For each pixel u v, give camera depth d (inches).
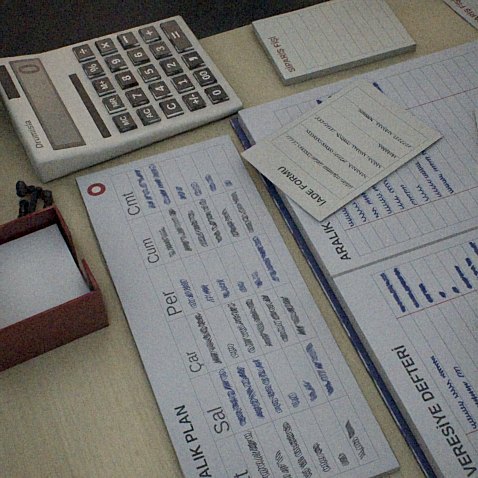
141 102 35.10
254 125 34.37
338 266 30.51
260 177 33.74
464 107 34.60
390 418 28.04
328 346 29.25
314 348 29.23
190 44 37.15
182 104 35.28
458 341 28.72
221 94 35.43
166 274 31.06
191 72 36.39
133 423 28.19
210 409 28.08
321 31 37.86
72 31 38.84
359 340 29.49
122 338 29.97
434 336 28.85
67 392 28.88
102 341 29.93
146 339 29.60
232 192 33.08
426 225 31.40
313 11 38.60
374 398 28.45
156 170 33.79
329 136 33.89
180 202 32.88
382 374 28.45
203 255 31.48
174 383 28.64
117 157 34.60
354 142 33.69
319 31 37.86
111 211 32.73
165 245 31.78
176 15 39.25
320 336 29.48
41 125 34.04
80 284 29.74
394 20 38.13
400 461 27.22
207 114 35.03
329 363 28.89
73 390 28.91
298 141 33.77
